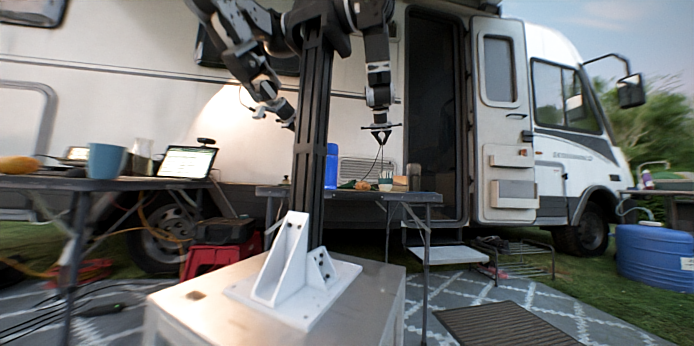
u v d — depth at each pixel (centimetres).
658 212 351.0
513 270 155.4
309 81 45.0
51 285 98.2
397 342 48.5
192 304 31.9
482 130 155.4
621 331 86.0
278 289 32.5
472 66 160.9
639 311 100.1
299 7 45.2
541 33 192.9
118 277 111.8
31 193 47.9
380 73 49.6
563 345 77.4
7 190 99.1
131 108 117.4
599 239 193.9
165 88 122.3
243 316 30.1
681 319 95.0
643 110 1608.5
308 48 46.2
